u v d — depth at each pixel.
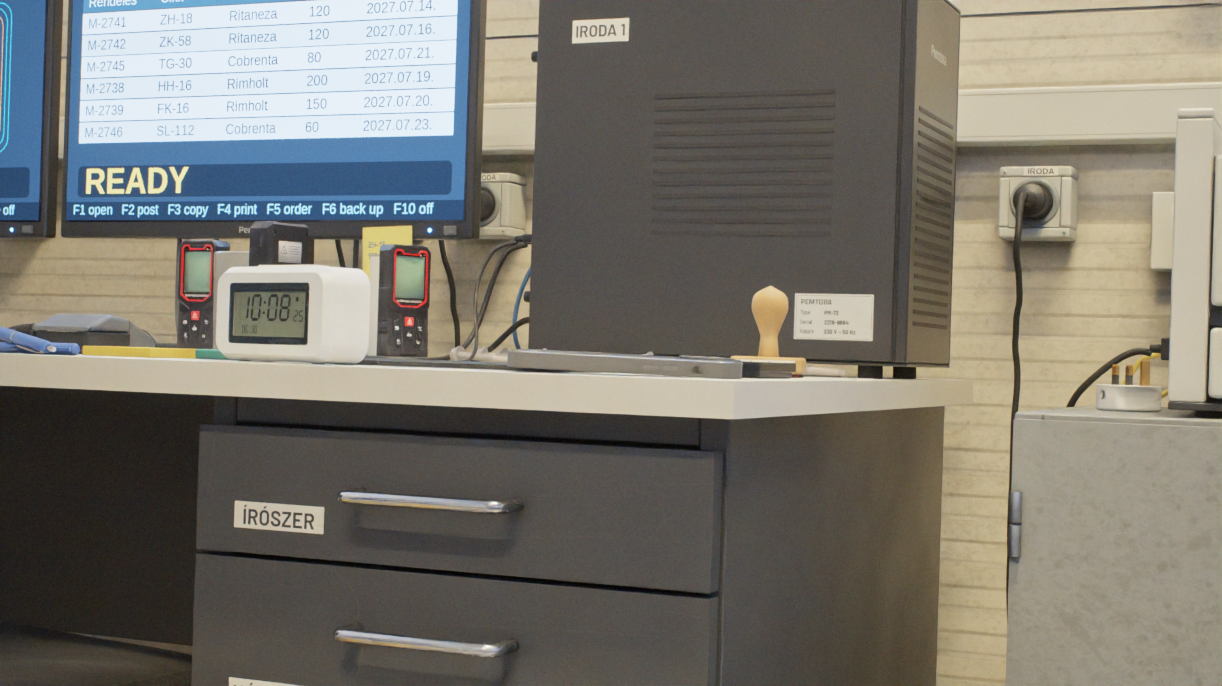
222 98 1.970
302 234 1.528
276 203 1.939
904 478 1.682
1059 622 1.350
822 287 1.646
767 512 1.306
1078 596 1.345
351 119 1.903
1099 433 1.341
